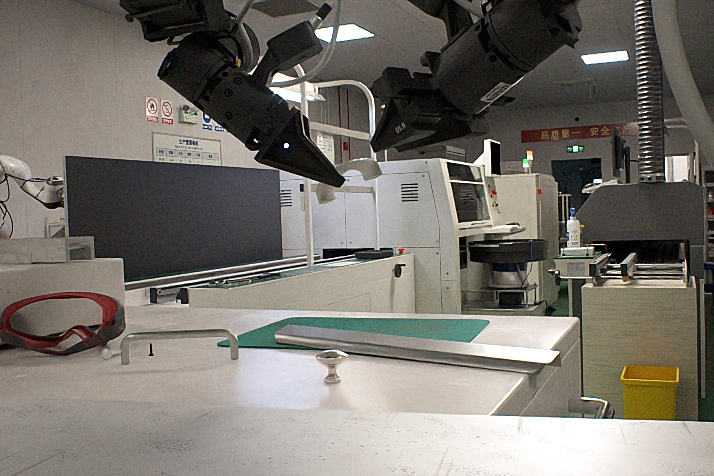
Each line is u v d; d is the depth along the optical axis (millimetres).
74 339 1038
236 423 457
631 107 14307
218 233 4035
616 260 4471
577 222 4035
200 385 727
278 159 685
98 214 3233
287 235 4895
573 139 14791
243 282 2852
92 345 917
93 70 6806
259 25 7731
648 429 412
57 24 6408
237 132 698
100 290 1127
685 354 3365
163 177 3631
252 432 437
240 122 689
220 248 4049
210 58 689
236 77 690
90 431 448
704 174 13815
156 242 3576
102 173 3259
